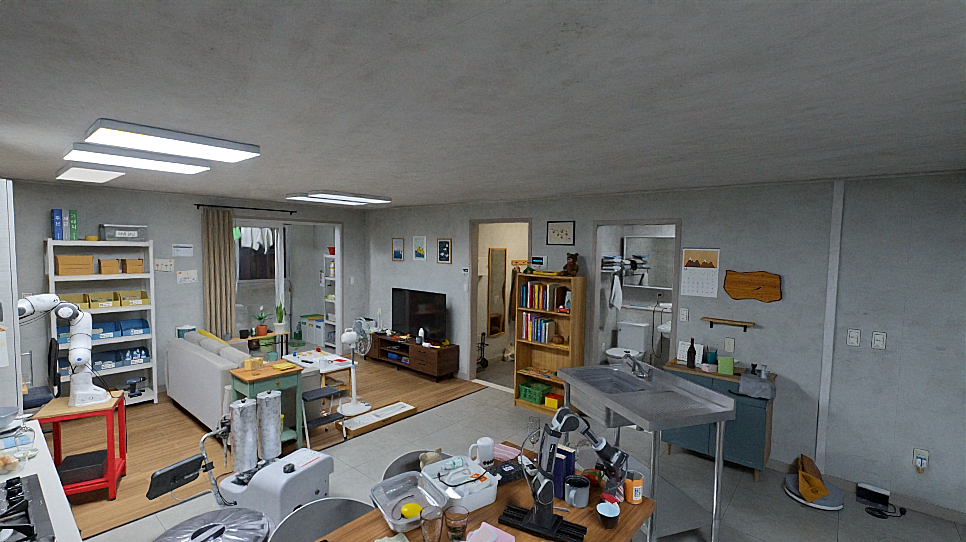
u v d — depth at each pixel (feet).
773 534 9.025
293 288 26.202
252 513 6.408
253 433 9.498
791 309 11.343
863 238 10.379
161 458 11.697
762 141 7.172
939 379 9.645
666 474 11.340
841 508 9.853
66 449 12.098
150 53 4.193
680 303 13.118
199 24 3.611
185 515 9.300
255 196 17.571
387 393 17.069
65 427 13.497
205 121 6.568
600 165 9.542
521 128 6.641
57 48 4.120
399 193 15.598
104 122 6.480
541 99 5.309
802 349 11.223
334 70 4.528
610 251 19.305
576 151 8.180
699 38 3.697
